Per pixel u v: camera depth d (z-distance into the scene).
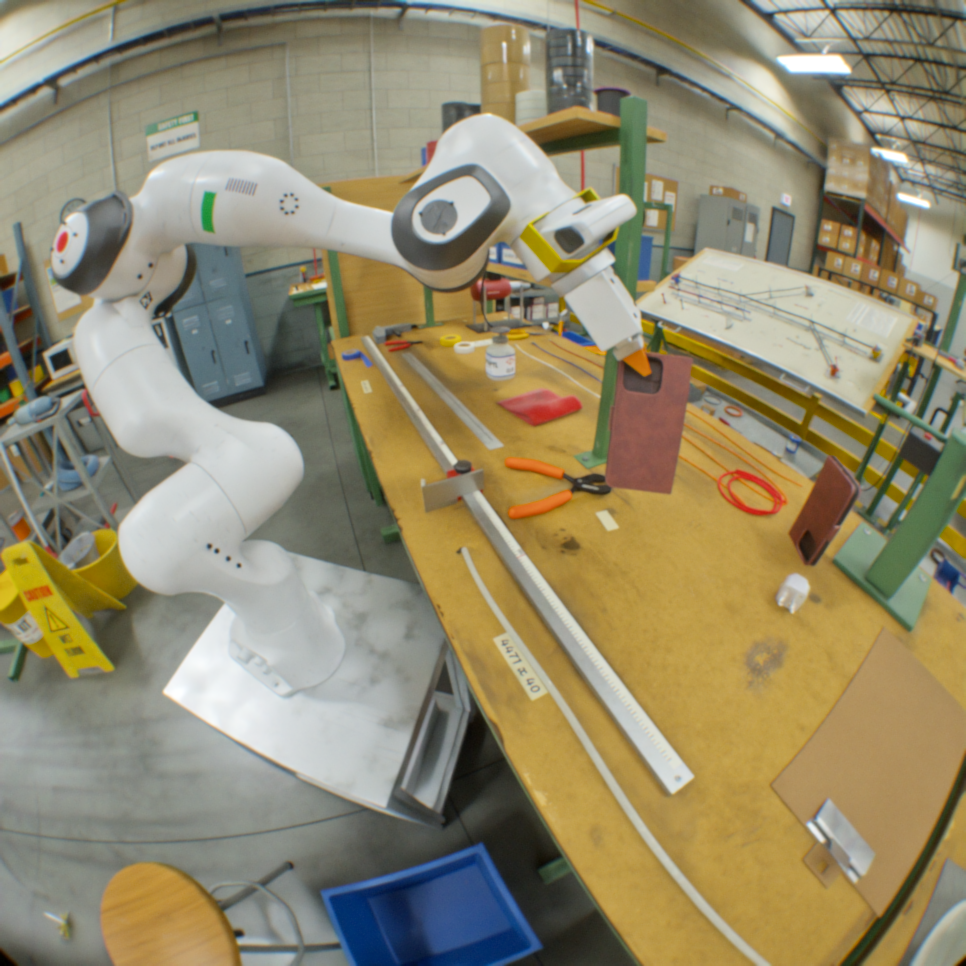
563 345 1.224
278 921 0.477
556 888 0.625
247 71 1.823
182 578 0.311
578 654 0.380
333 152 2.608
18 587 0.765
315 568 0.729
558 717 0.333
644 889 0.184
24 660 0.887
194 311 2.451
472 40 2.359
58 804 0.485
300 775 0.776
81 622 1.159
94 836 0.467
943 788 0.136
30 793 0.446
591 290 0.332
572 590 0.464
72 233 0.202
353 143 2.631
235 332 2.707
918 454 0.310
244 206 0.283
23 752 0.558
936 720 0.207
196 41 1.409
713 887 0.170
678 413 0.388
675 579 0.466
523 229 0.318
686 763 0.277
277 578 0.434
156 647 1.156
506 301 3.557
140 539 0.279
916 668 0.274
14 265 1.547
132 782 0.692
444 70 2.486
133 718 0.886
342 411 2.777
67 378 1.985
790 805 0.210
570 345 1.225
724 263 2.155
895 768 0.190
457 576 0.487
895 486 1.561
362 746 0.452
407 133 2.759
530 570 0.478
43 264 1.741
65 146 1.314
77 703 0.846
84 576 1.150
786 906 0.128
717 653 0.372
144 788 0.692
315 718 0.481
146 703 0.951
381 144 2.734
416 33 2.159
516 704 0.347
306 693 0.513
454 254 0.311
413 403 0.864
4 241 1.363
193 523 0.318
